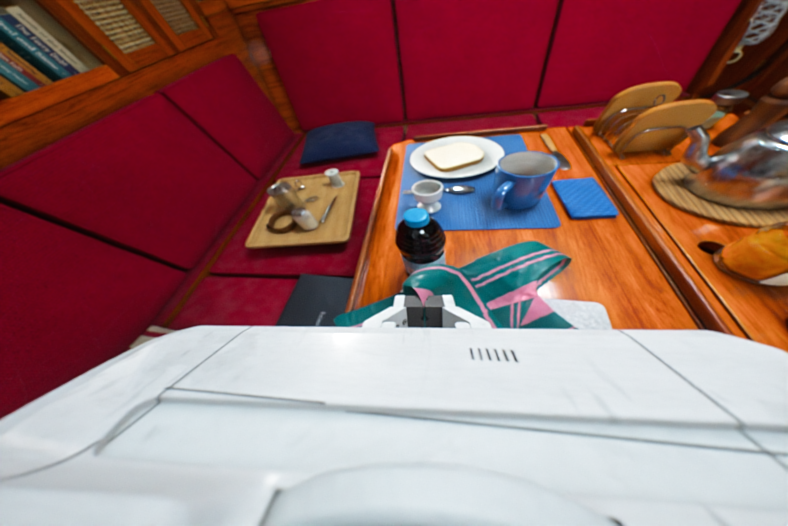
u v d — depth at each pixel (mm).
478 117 1280
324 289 697
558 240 387
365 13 1036
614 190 428
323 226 802
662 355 73
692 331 84
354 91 1254
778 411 54
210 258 875
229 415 63
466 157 535
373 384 68
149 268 731
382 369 73
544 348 79
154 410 66
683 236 359
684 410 56
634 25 954
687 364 69
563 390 63
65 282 571
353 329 96
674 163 458
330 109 1339
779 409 55
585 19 964
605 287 329
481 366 72
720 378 64
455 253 402
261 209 1028
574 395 61
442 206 474
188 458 53
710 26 936
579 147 536
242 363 79
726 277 313
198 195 869
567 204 420
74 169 603
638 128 438
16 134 563
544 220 414
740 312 286
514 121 1176
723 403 57
